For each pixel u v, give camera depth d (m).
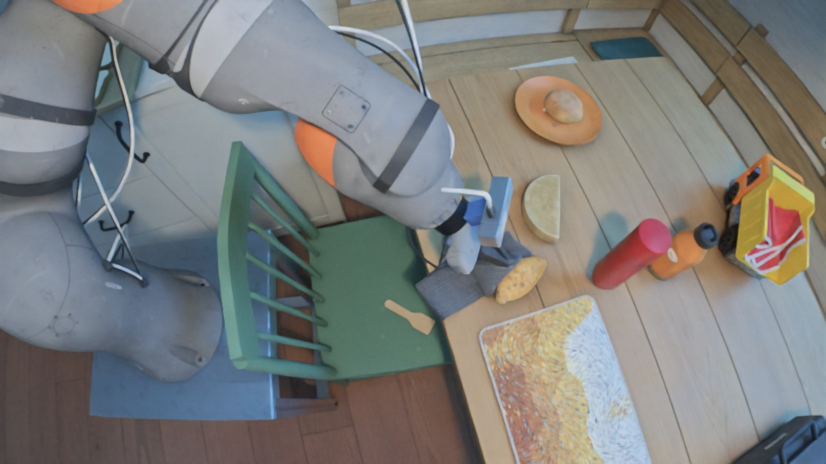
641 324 0.617
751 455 0.472
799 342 0.586
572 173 0.749
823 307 0.909
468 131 0.789
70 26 0.251
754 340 0.594
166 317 0.554
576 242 0.684
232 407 0.628
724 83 1.118
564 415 0.551
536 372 0.582
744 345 0.591
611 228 0.697
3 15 0.215
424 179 0.369
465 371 0.587
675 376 0.574
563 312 0.624
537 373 0.581
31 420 1.104
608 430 0.537
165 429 1.156
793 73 0.839
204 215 1.156
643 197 0.729
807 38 0.779
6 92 0.215
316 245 0.994
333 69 0.300
